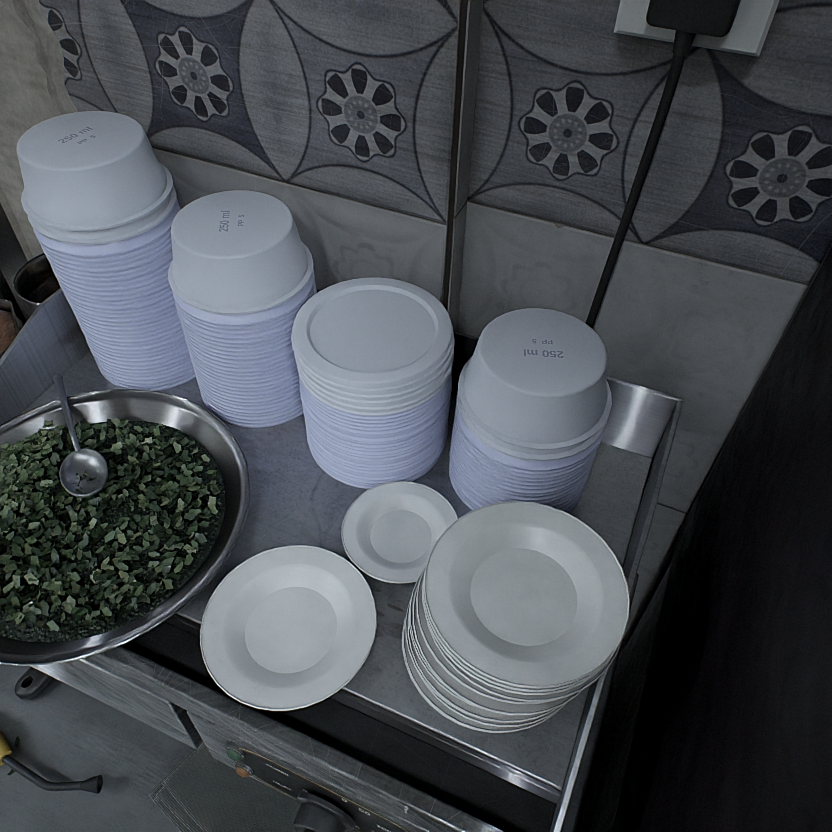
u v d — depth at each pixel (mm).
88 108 659
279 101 570
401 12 483
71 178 537
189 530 560
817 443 370
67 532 563
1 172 788
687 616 561
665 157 518
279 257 552
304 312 562
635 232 566
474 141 569
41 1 599
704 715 413
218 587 530
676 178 525
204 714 504
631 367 659
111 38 595
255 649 511
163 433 626
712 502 620
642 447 635
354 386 516
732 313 580
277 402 636
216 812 617
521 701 416
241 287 548
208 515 571
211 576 529
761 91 465
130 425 641
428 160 551
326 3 500
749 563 425
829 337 418
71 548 557
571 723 485
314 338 547
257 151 613
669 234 556
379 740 490
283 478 616
